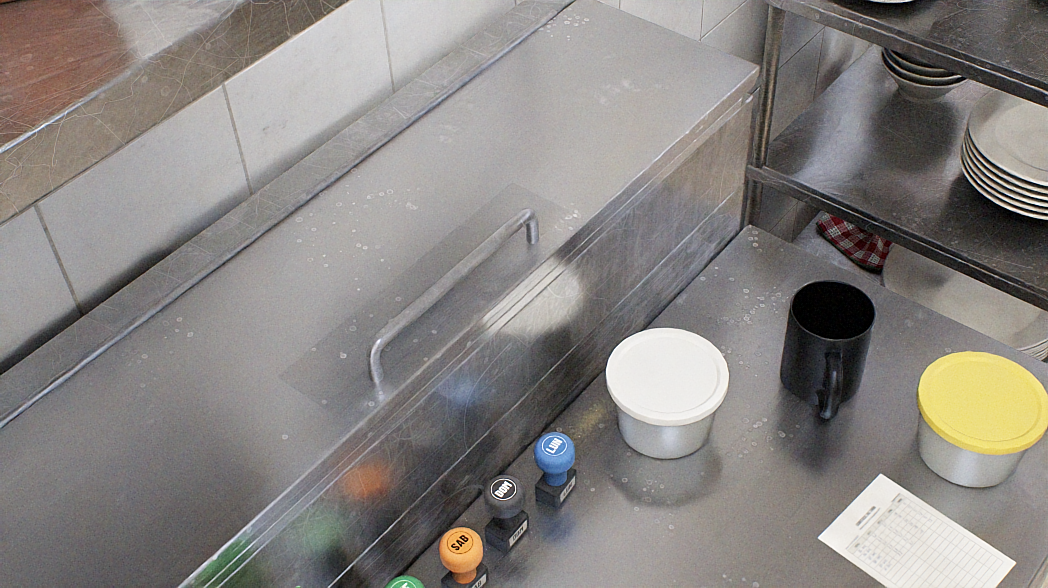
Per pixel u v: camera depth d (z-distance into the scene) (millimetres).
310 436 984
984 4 1792
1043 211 1891
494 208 1158
